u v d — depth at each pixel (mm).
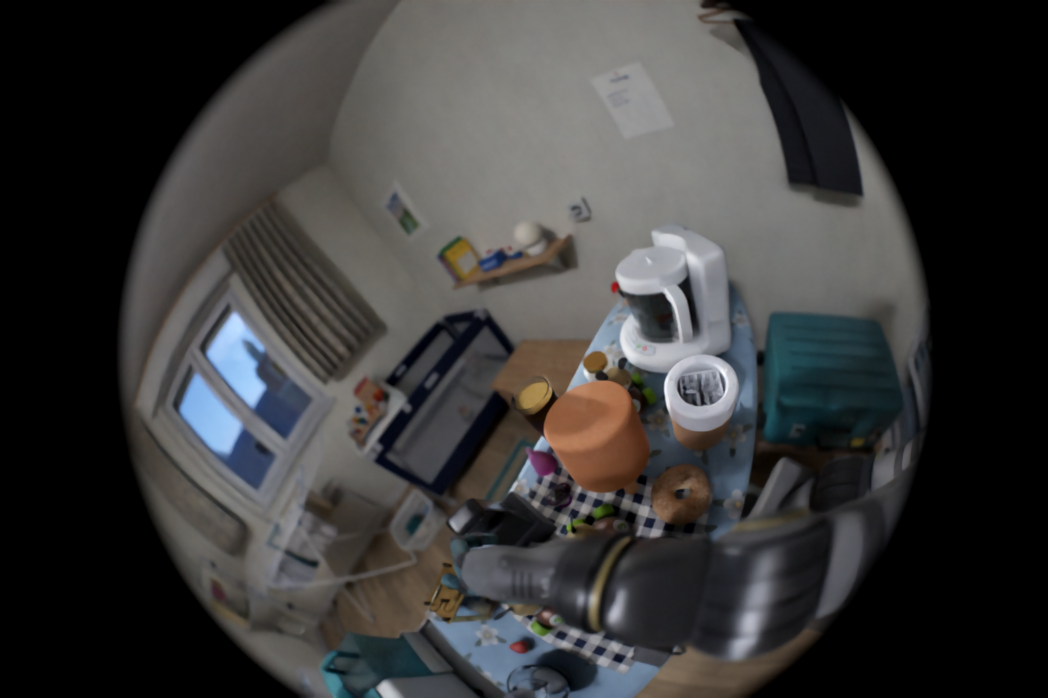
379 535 1571
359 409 1525
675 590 58
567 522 334
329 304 1330
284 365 1225
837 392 268
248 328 991
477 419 1644
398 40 320
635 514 291
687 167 496
